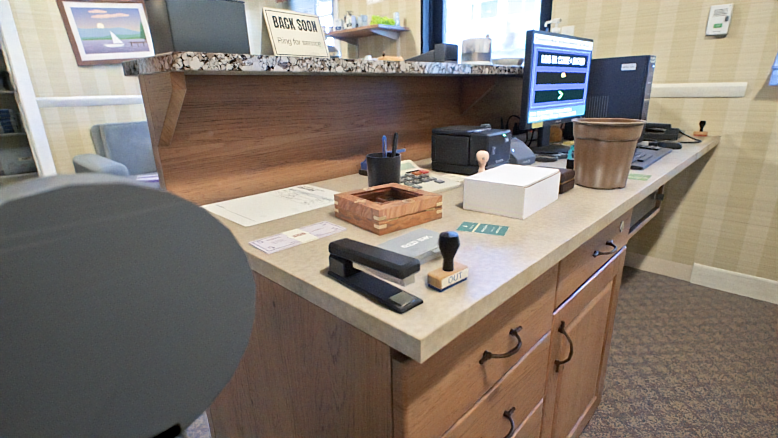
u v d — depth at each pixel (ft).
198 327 0.968
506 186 2.559
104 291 0.812
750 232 6.346
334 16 11.467
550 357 2.653
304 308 1.874
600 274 3.123
